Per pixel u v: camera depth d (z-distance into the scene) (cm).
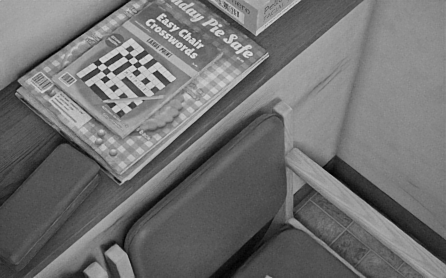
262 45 111.3
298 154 186.8
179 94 103.2
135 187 98.9
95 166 95.4
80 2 107.8
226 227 177.0
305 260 196.7
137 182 98.7
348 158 250.2
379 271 242.8
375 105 221.7
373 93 218.9
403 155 226.8
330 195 180.8
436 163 217.6
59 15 106.1
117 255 156.0
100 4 111.4
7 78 106.1
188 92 103.4
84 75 103.8
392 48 200.9
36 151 101.0
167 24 108.9
